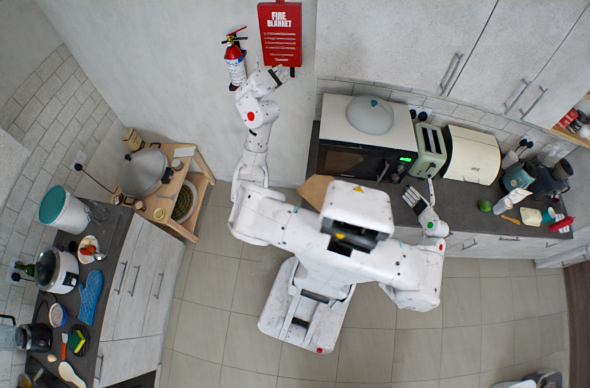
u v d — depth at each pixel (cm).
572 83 45.6
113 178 150.9
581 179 95.5
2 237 62.3
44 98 79.4
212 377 143.1
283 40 86.8
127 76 109.6
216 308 168.7
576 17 28.1
